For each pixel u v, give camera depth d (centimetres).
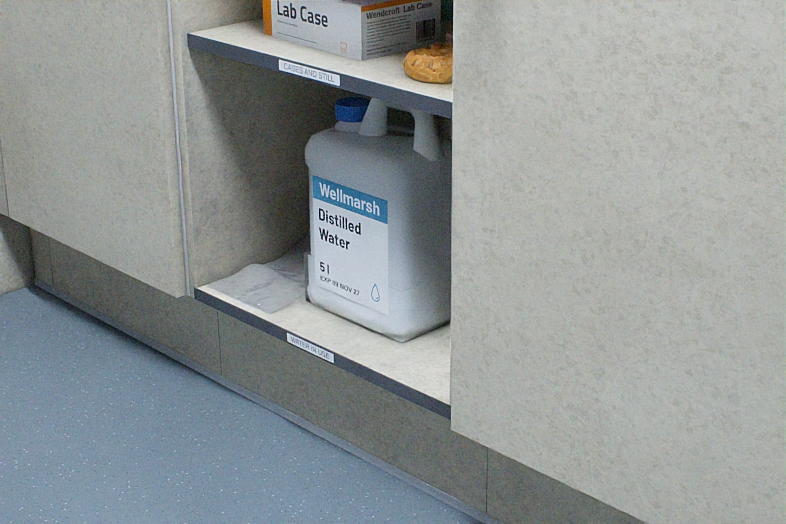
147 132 180.9
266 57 163.5
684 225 122.3
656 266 125.8
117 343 209.2
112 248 195.7
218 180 183.9
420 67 149.9
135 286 206.9
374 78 152.5
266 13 171.4
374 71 155.3
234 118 182.9
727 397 124.1
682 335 125.9
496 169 137.1
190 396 193.3
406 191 162.4
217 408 190.0
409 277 167.2
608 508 148.0
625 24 120.9
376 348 168.7
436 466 167.1
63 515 165.3
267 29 172.1
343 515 165.0
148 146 181.7
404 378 161.3
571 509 152.2
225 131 182.5
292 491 170.1
